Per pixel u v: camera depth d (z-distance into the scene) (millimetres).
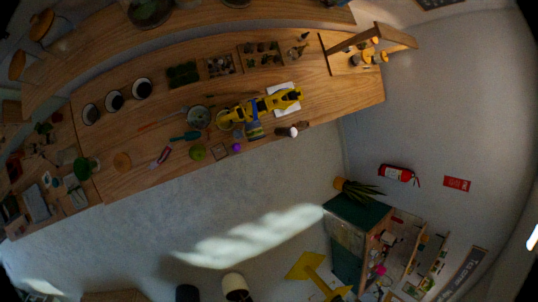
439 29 589
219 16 334
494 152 450
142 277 1392
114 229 1245
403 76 1110
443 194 992
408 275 1444
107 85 499
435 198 1086
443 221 989
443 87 788
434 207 1102
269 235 2019
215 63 674
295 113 883
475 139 618
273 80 810
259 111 567
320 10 443
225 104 738
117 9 215
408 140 1291
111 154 552
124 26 241
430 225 1152
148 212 1414
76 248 959
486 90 423
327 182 2270
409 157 1327
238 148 748
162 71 603
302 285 2502
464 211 752
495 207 416
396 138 1424
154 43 528
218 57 686
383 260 1744
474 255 530
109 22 216
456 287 615
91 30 195
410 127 1230
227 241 1804
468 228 683
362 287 1816
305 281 2508
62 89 338
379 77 1163
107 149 541
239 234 1852
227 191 1732
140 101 584
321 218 2339
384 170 1535
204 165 737
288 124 875
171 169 679
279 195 1987
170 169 677
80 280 900
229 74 690
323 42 874
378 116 1556
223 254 1805
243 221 1850
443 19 508
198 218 1640
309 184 2144
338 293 1643
